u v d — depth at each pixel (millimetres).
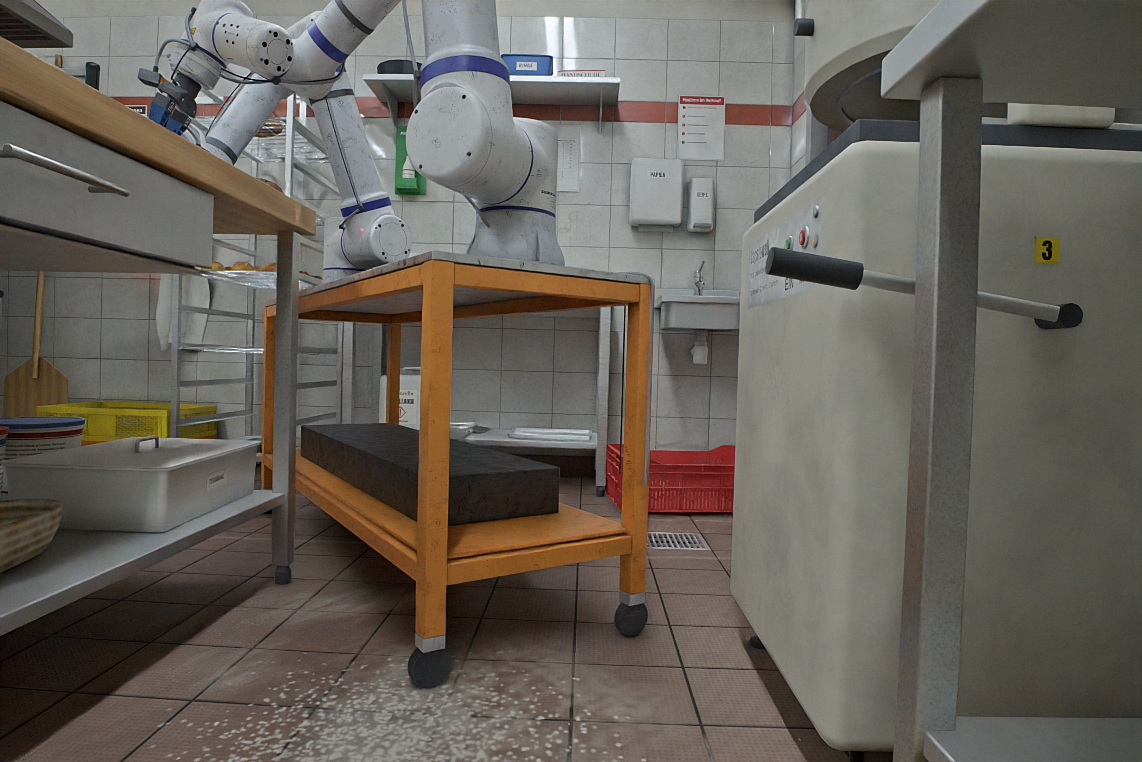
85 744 914
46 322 3305
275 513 1600
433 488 1103
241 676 1136
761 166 3204
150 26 3263
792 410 988
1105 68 570
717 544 2092
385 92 3050
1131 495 792
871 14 943
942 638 612
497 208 1272
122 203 975
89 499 1195
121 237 976
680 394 3235
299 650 1251
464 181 1124
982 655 800
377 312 2447
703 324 2928
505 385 3254
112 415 2878
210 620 1370
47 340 3307
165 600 1470
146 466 1193
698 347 3033
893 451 798
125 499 1197
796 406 970
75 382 3307
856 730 806
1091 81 597
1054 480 794
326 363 3274
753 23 3191
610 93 3066
